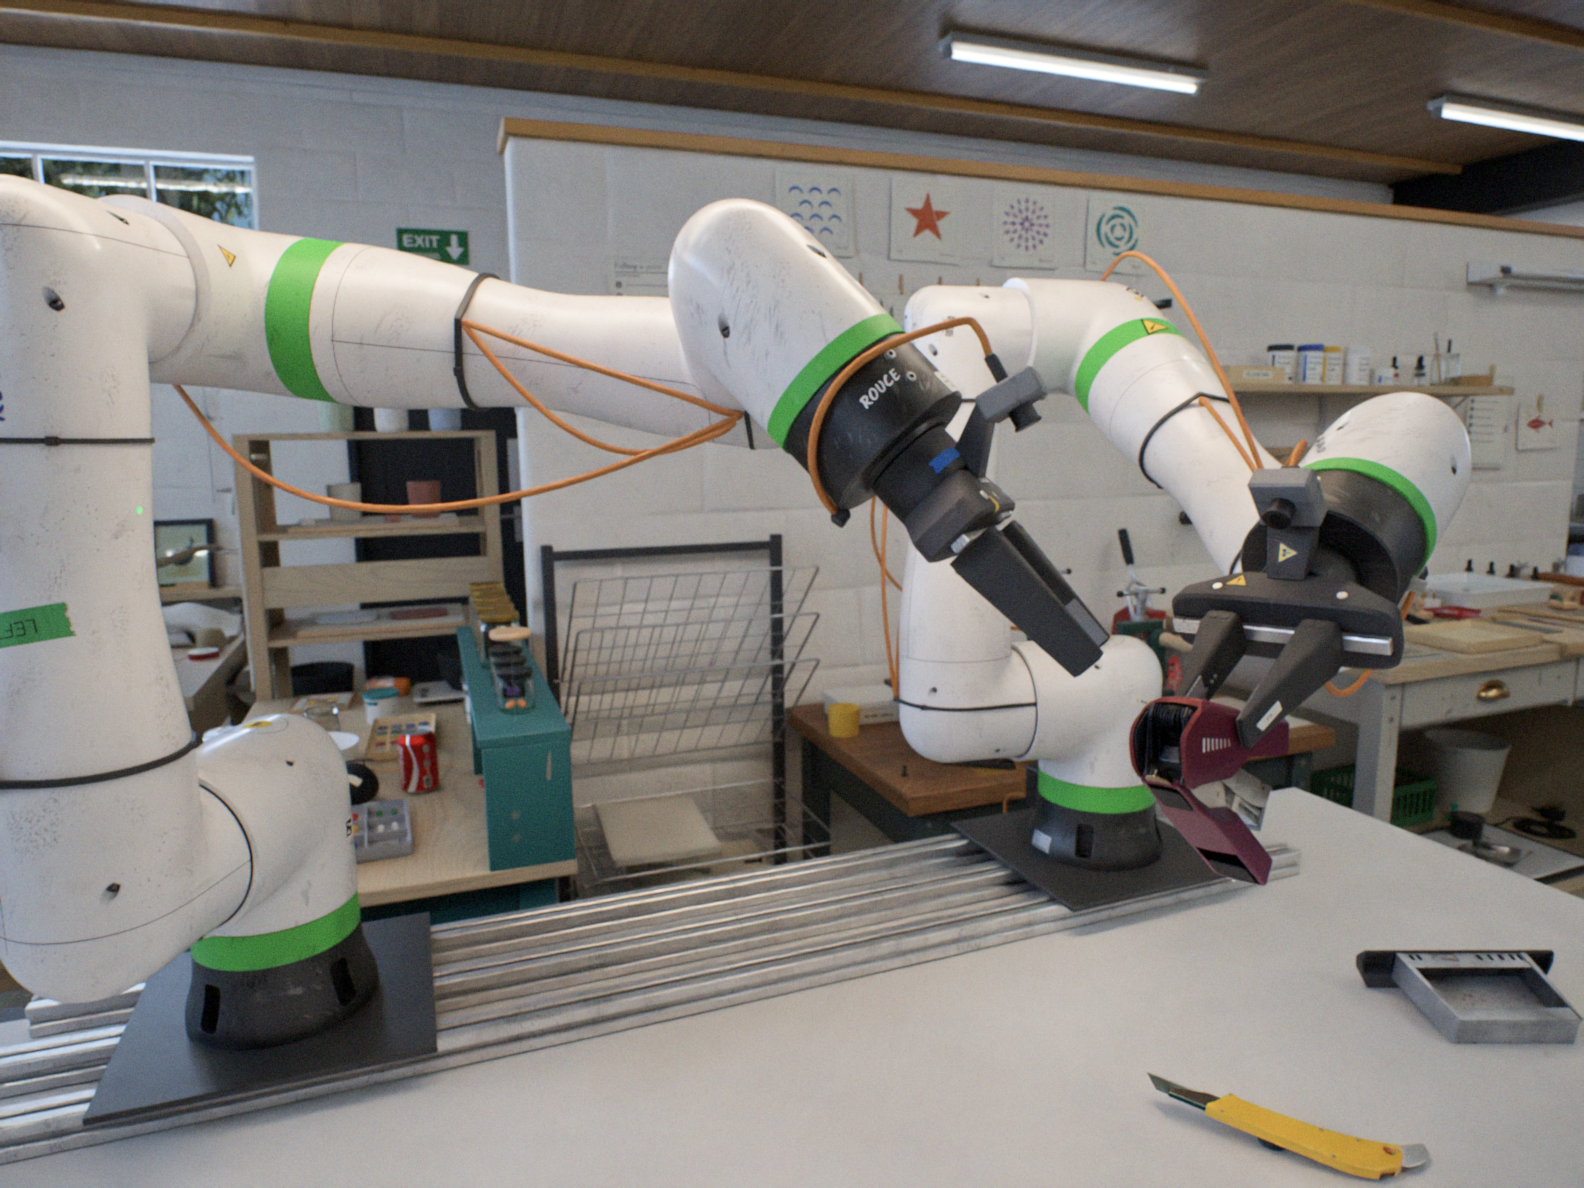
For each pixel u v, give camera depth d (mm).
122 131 3829
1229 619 606
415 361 717
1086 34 3749
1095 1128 743
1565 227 3115
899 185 2319
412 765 1704
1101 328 1027
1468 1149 710
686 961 988
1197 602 633
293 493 670
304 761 808
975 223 2406
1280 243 2740
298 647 4322
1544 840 2744
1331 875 1162
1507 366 3129
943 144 4991
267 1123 757
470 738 2046
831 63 4026
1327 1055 824
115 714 603
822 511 2378
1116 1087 790
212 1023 807
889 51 3905
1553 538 3332
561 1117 764
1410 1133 729
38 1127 715
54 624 583
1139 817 1110
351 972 847
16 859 589
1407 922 1046
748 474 2298
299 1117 764
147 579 629
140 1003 858
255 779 750
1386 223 2866
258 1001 794
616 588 2225
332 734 1873
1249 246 2706
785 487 2335
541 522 2150
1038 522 2594
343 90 4076
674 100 4447
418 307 709
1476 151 5329
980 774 1909
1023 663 1083
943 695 1048
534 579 2160
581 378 716
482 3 3414
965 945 999
